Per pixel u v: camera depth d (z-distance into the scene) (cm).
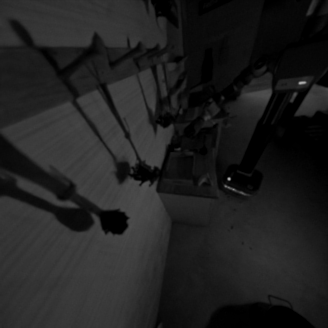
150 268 76.3
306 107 236.0
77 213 29.3
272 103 80.9
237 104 329.0
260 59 62.6
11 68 17.5
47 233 23.5
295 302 79.5
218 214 132.5
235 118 276.3
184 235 126.0
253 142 106.3
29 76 19.4
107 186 39.0
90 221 32.9
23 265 20.3
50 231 24.0
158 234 91.3
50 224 24.0
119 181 45.0
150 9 71.3
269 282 88.5
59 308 25.7
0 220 17.9
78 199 18.7
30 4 20.7
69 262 27.6
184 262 109.7
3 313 18.2
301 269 89.1
